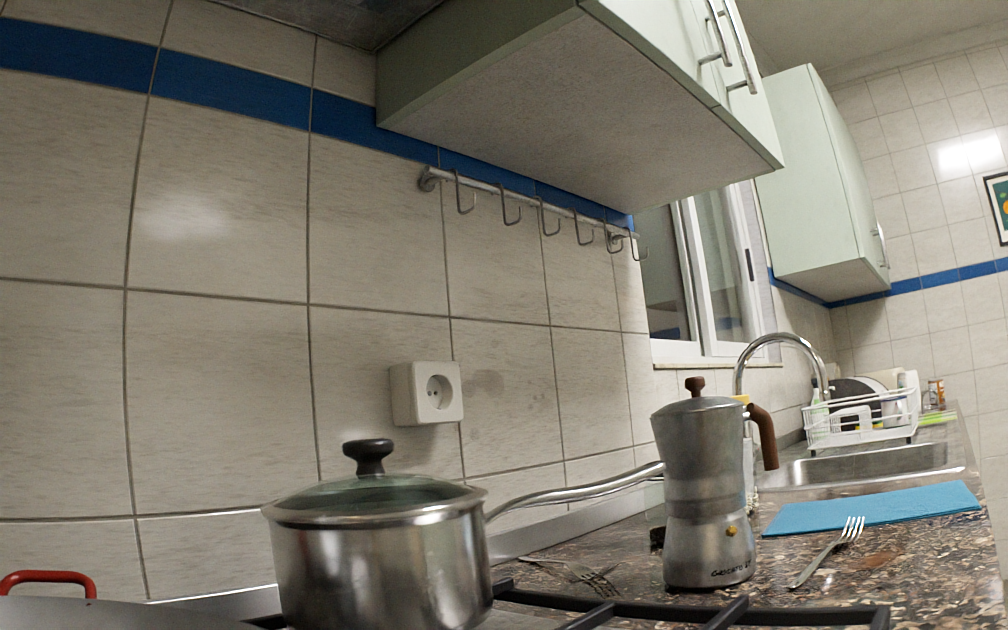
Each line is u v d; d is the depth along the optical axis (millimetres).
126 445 432
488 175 863
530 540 769
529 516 801
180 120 512
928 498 622
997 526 1915
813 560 518
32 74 382
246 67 580
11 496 334
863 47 2305
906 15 1991
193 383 493
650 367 1121
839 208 1730
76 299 414
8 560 316
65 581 268
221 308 528
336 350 623
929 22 2007
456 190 733
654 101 708
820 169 1774
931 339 2242
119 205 455
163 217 491
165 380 472
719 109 734
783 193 1865
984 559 362
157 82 492
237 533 495
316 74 653
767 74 2554
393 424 662
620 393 1026
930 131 2233
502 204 795
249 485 516
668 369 1178
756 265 1883
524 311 870
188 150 517
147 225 477
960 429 1183
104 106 445
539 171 908
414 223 739
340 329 631
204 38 538
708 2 676
